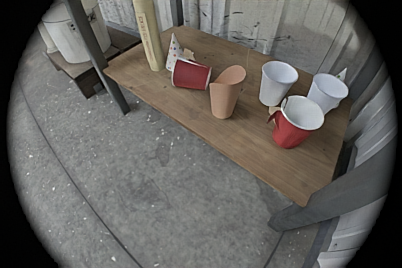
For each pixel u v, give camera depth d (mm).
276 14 547
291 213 367
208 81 516
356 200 205
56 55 852
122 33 944
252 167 366
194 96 493
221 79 418
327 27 485
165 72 559
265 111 456
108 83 626
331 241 422
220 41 670
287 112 387
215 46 648
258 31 647
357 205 209
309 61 595
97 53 533
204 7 722
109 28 1000
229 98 375
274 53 667
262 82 430
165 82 530
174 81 472
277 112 342
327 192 261
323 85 425
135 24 1089
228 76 410
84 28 458
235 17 668
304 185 340
